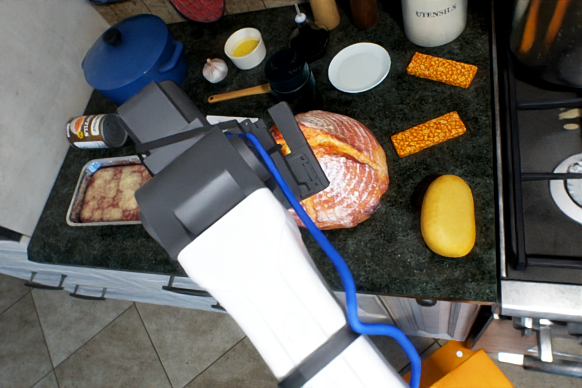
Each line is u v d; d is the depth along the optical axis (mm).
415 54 776
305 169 421
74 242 861
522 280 583
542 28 576
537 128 668
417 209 665
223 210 241
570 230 590
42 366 1842
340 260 214
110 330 1813
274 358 200
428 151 701
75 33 1004
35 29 908
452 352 1361
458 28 760
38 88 916
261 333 205
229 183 236
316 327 198
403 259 638
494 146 679
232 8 990
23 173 886
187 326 1708
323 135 646
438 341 1400
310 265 220
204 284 219
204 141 247
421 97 749
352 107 787
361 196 636
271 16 966
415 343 1419
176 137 287
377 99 777
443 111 724
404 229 658
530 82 705
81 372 1770
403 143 705
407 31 793
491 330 789
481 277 593
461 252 577
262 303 207
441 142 700
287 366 198
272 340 203
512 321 616
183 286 1114
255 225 221
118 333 1794
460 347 1360
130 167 858
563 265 535
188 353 1657
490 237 612
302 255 218
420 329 1269
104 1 983
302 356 196
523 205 625
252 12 993
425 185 677
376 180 648
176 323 1729
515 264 573
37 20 912
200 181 236
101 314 1862
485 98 709
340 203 635
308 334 198
